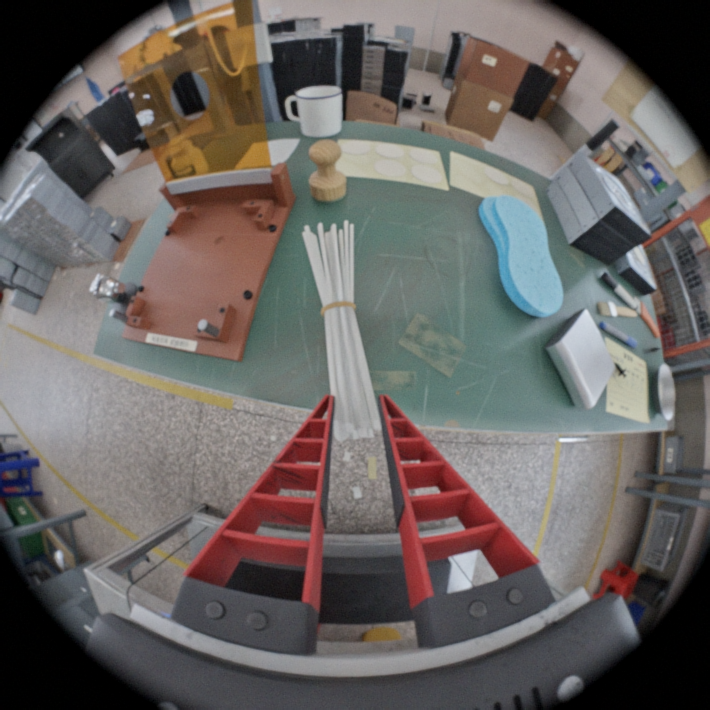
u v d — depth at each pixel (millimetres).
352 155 316
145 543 412
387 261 266
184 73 1053
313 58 721
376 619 538
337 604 554
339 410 128
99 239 925
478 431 228
